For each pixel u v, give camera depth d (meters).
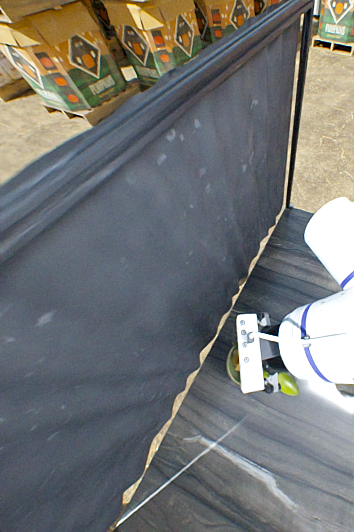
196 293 0.434
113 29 3.573
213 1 2.845
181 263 0.342
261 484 0.478
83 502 0.329
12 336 0.164
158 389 0.432
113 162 0.161
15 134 2.664
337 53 3.803
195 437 0.521
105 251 0.208
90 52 2.450
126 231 0.226
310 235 0.300
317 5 4.579
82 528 0.368
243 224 0.549
